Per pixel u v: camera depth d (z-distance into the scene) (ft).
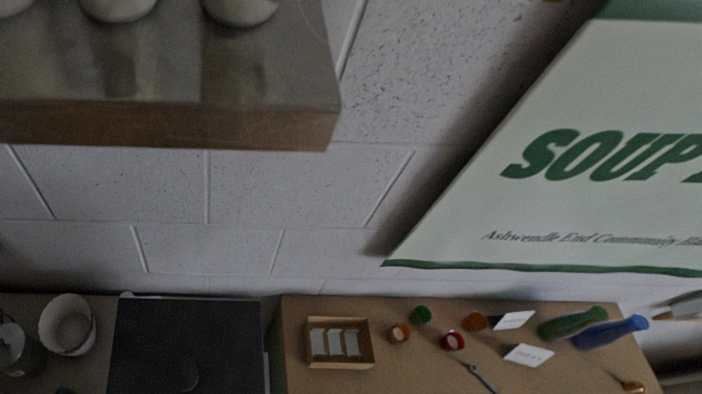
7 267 2.876
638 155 1.593
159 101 0.705
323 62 0.761
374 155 1.767
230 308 1.583
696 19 1.115
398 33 1.270
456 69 1.379
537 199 1.860
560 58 1.235
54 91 0.711
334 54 1.339
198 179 1.942
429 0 1.178
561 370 2.935
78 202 2.135
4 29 0.791
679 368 5.168
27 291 3.278
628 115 1.420
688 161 1.619
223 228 2.340
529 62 1.350
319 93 0.719
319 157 1.786
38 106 0.718
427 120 1.583
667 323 3.644
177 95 0.711
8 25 0.798
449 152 1.741
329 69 0.752
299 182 1.946
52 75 0.730
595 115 1.425
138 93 0.712
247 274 2.897
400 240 2.420
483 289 3.048
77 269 2.882
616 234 2.118
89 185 2.002
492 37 1.275
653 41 1.177
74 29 0.795
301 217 2.219
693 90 1.319
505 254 2.329
